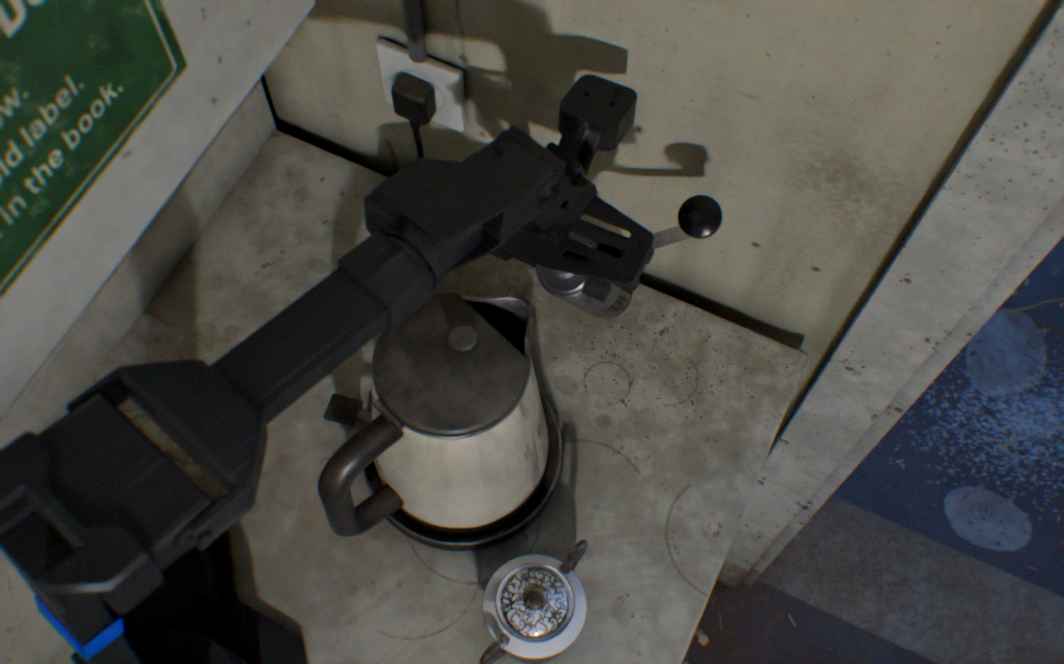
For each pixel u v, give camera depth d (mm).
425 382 800
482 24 897
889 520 1922
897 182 835
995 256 831
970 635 1834
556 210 715
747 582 1840
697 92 849
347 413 983
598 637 941
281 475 998
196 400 577
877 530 1910
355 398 1033
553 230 763
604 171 997
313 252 1102
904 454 1976
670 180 963
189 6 564
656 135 918
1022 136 719
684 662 1806
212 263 1094
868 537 1903
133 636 924
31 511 547
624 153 960
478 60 941
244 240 1106
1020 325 2093
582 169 747
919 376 1052
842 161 842
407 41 936
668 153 932
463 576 961
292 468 1001
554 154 741
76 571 516
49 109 497
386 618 944
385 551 970
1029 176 746
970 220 809
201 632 926
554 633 871
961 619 1845
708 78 830
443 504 900
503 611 875
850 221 900
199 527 543
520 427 840
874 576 1873
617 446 1018
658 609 953
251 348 603
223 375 592
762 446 1022
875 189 853
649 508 993
